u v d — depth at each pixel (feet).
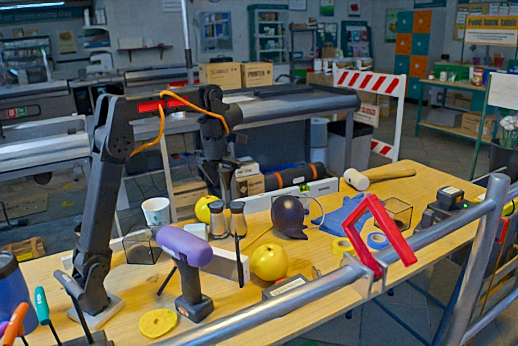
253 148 9.699
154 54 18.277
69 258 2.684
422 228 2.966
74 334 2.053
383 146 10.184
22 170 5.253
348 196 3.777
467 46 18.625
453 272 4.902
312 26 21.640
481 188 3.924
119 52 17.353
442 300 5.177
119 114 1.970
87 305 2.117
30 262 2.784
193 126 6.640
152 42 17.566
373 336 4.846
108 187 2.071
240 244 3.039
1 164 4.962
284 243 3.033
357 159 9.568
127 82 14.042
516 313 4.972
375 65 25.478
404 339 4.746
